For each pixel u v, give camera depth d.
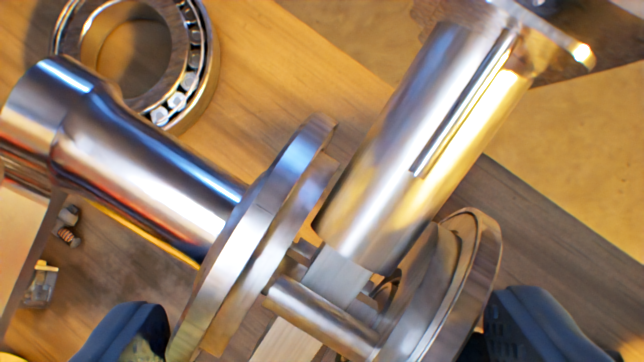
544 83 0.099
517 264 0.330
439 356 0.091
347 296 0.114
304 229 0.354
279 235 0.097
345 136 0.350
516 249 0.330
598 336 0.321
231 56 0.365
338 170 0.351
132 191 0.112
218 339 0.107
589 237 0.323
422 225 0.110
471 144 0.101
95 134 0.110
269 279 0.104
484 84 0.086
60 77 0.111
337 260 0.112
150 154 0.111
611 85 1.146
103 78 0.119
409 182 0.103
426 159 0.090
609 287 0.321
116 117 0.113
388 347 0.098
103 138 0.111
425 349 0.092
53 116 0.110
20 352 0.391
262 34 0.361
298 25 0.357
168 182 0.111
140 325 0.110
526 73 0.097
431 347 0.091
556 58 0.083
